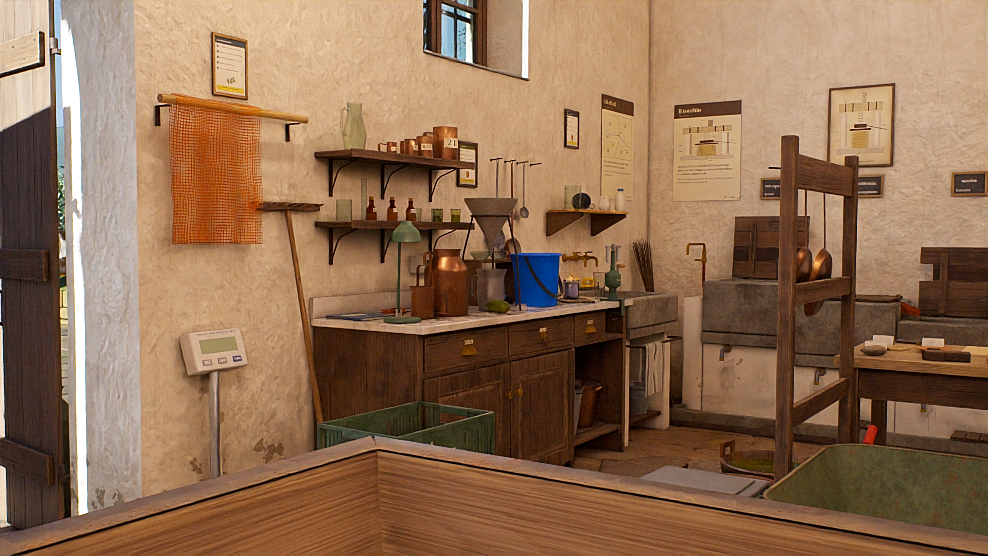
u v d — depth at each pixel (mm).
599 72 6152
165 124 3325
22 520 3791
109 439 3386
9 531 3830
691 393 6161
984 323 5556
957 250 5659
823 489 2743
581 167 5980
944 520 2745
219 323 3559
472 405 3951
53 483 3579
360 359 3823
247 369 3684
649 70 6821
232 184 3453
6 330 3830
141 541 300
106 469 3404
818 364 5664
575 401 4896
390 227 4048
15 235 3733
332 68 4032
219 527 325
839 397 3501
